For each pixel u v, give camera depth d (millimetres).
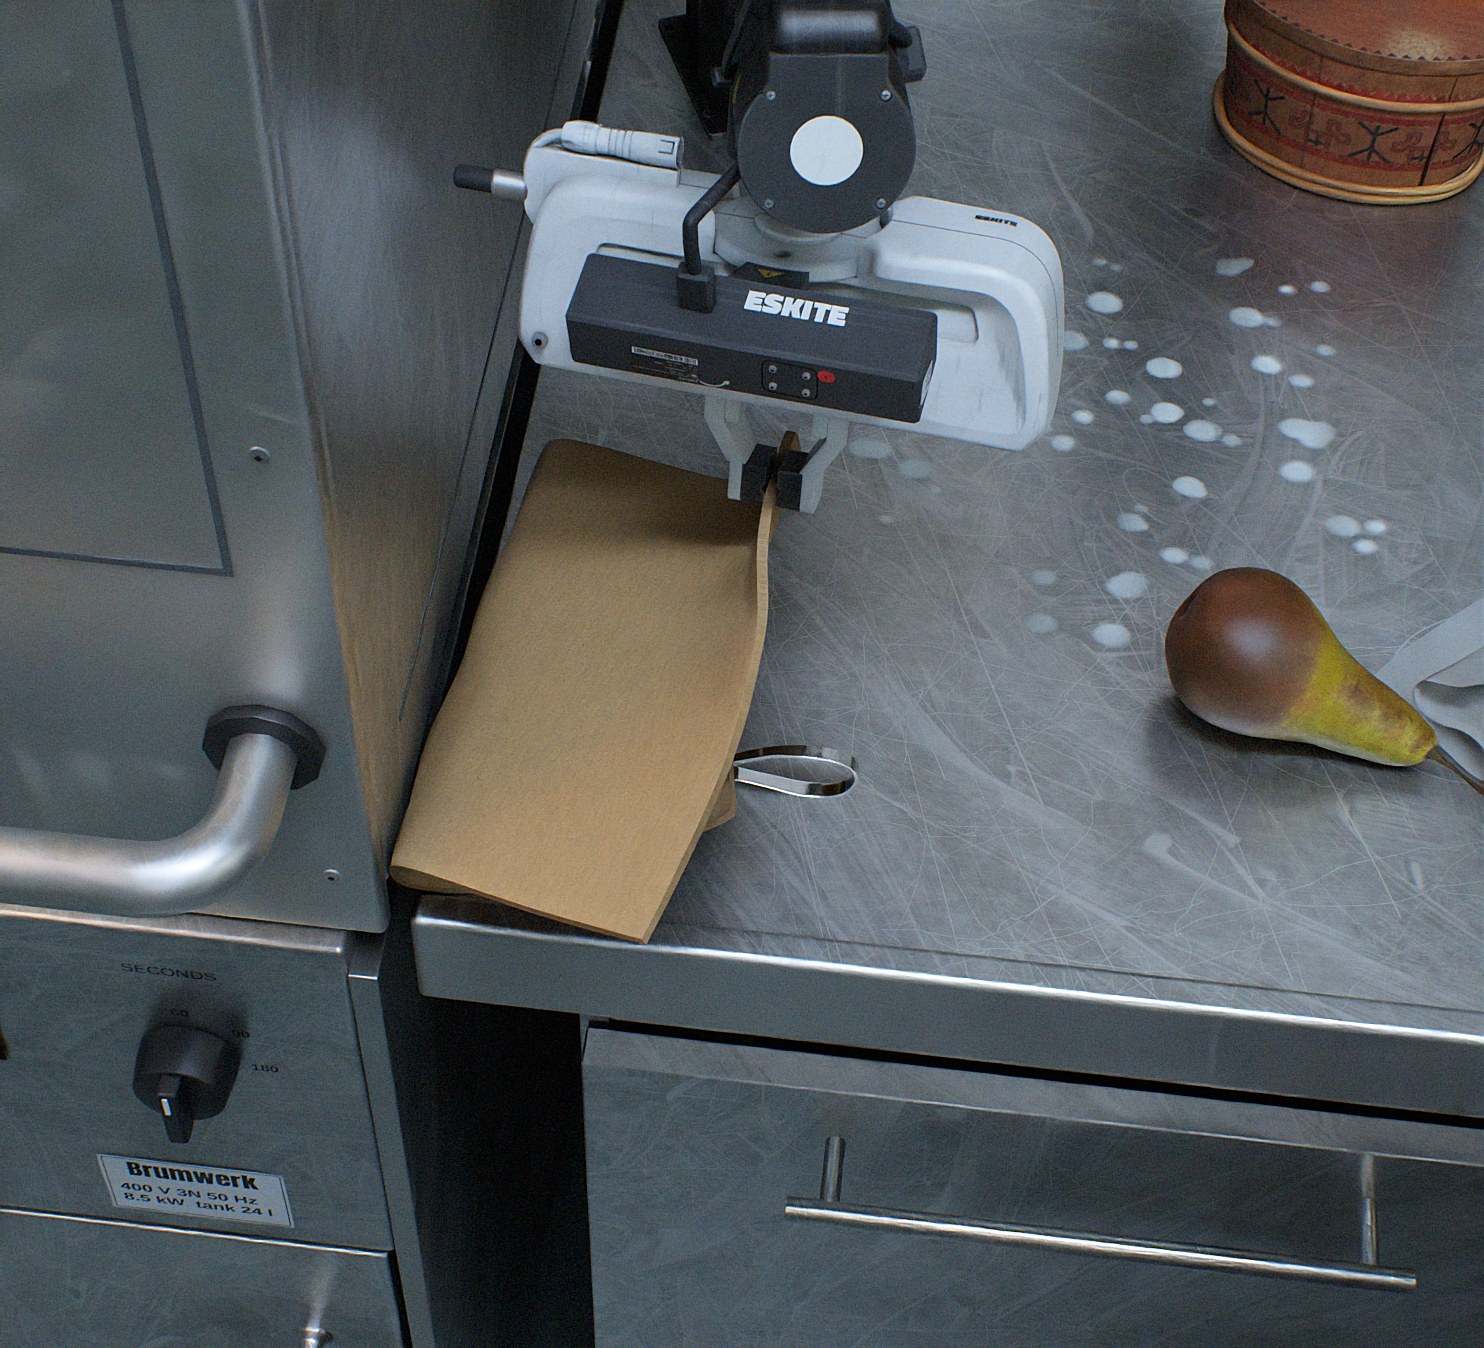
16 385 829
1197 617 1089
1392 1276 1231
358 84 844
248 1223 1241
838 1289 1395
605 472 1123
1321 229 1321
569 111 1315
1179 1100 1241
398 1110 1142
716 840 1089
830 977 1049
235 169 749
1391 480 1219
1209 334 1274
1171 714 1134
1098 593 1174
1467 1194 1244
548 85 1238
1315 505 1208
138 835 1015
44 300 798
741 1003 1072
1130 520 1201
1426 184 1329
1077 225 1320
